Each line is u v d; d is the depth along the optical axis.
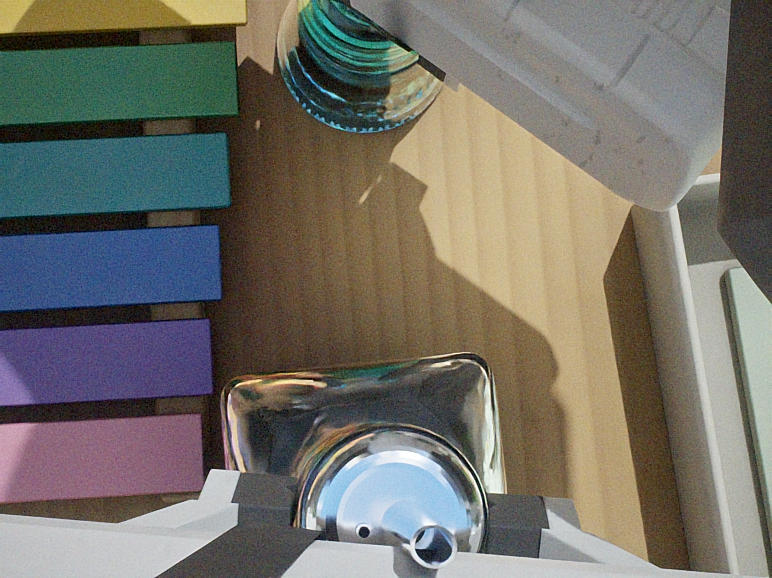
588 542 0.223
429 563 0.180
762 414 0.475
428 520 0.184
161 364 0.455
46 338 0.454
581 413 0.482
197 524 0.220
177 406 0.459
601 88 0.315
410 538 0.181
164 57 0.466
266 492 0.235
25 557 0.182
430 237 0.486
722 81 0.307
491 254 0.486
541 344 0.484
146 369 0.455
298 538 0.192
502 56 0.346
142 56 0.466
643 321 0.487
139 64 0.465
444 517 0.221
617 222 0.490
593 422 0.482
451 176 0.488
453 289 0.484
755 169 0.178
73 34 0.486
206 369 0.456
